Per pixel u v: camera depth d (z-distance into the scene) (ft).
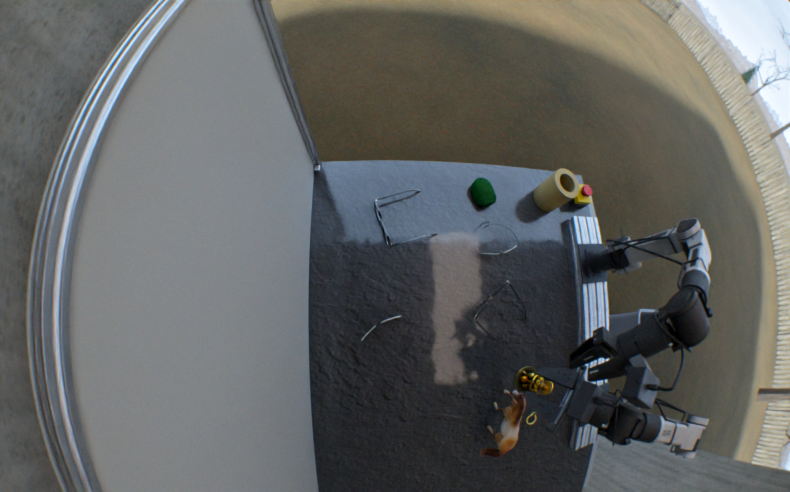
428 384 2.206
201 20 0.562
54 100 0.344
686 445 0.635
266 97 1.255
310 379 2.196
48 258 0.205
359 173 2.606
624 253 1.809
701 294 0.628
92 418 0.263
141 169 0.486
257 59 1.060
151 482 0.346
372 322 2.316
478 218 2.534
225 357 0.889
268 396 1.254
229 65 0.823
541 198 2.467
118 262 0.425
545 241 2.502
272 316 1.444
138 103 0.426
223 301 0.921
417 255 2.447
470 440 2.082
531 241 2.498
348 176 2.598
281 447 1.299
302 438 1.747
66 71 0.348
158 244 0.572
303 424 1.831
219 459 0.683
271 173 1.441
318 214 2.511
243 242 1.115
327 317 2.317
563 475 1.933
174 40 0.479
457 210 2.546
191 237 0.729
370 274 2.403
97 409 0.285
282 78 1.427
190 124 0.665
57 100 0.358
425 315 2.336
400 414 2.143
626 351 0.929
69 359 0.222
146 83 0.433
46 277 0.200
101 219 0.371
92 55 0.435
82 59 0.396
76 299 0.296
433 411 2.151
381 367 2.234
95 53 0.445
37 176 0.354
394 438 2.090
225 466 0.704
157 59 0.442
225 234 0.954
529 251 2.476
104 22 0.411
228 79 0.841
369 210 2.527
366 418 2.130
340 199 2.545
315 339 2.274
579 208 2.598
